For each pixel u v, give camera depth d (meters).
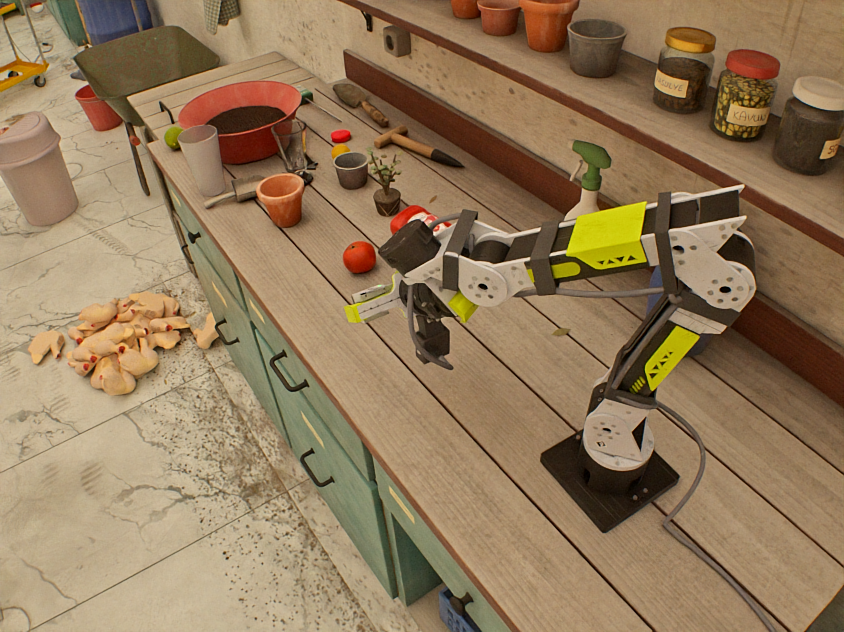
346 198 1.422
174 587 1.646
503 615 0.756
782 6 0.779
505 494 0.868
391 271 1.228
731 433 0.918
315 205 1.407
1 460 1.961
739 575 0.759
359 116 1.719
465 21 1.162
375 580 1.650
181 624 1.570
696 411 0.952
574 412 0.964
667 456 0.897
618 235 0.602
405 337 1.097
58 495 1.863
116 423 2.065
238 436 2.012
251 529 1.771
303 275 1.231
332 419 1.139
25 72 4.307
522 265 0.655
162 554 1.718
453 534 0.828
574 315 1.118
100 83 3.142
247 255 1.287
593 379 1.010
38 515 1.811
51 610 1.592
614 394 0.717
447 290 0.734
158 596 1.627
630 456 0.792
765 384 0.982
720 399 0.966
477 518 0.843
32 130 2.694
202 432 2.028
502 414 0.969
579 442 0.906
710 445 0.906
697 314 0.611
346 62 1.871
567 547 0.805
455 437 0.942
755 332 1.032
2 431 2.050
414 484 0.886
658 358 0.667
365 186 1.455
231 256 1.287
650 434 0.828
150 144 1.673
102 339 2.159
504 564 0.794
